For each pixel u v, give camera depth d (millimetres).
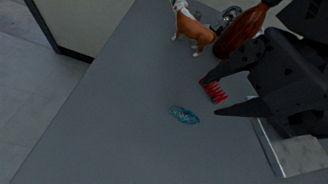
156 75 263
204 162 206
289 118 269
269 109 98
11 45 932
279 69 85
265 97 95
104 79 223
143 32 317
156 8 391
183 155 201
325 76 79
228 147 233
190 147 211
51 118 790
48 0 659
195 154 208
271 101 94
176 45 332
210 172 201
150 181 171
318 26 74
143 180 169
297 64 77
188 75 292
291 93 84
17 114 749
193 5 482
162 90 249
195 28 281
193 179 189
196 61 325
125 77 238
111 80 226
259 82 96
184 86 272
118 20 679
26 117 755
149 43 304
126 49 272
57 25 785
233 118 270
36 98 818
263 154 249
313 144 280
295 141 267
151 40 311
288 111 88
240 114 127
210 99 276
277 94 89
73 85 929
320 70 81
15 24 1019
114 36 280
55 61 975
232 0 511
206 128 238
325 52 78
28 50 953
